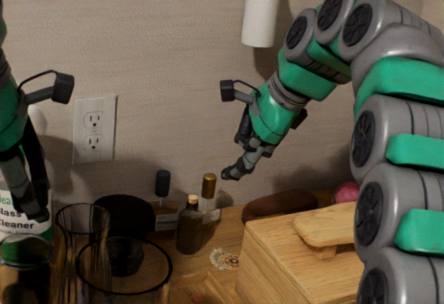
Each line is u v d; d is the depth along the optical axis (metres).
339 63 0.705
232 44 1.030
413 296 0.395
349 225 0.831
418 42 0.553
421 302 0.394
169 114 1.033
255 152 0.837
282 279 0.814
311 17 0.722
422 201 0.443
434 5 1.177
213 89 1.053
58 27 0.872
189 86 1.027
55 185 0.987
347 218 0.847
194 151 1.092
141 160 1.047
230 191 1.176
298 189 1.179
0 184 0.890
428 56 0.546
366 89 0.550
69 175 0.992
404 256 0.417
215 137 1.101
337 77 0.752
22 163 0.643
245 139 0.842
